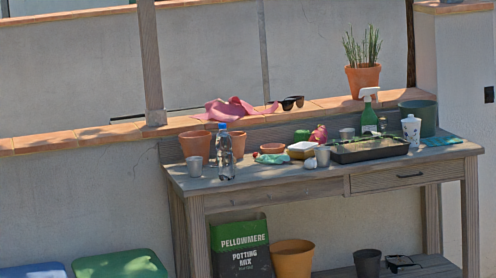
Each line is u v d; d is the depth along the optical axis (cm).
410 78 504.3
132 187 456.7
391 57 831.5
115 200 455.8
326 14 811.2
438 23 476.0
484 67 486.0
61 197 449.4
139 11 450.1
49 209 449.0
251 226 446.9
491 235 503.5
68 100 772.6
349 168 422.5
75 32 764.7
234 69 800.6
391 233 492.6
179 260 460.9
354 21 818.1
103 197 454.2
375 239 491.1
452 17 477.2
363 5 817.6
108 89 778.7
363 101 480.1
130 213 458.6
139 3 449.3
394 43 830.0
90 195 452.5
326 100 489.2
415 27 497.3
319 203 480.4
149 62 455.1
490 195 499.3
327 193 425.7
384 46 828.3
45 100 768.2
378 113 476.4
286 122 469.2
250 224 446.4
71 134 457.2
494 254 505.9
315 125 469.6
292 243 470.1
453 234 497.9
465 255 449.5
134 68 780.9
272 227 476.7
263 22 659.9
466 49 482.0
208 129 458.6
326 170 420.2
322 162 424.2
